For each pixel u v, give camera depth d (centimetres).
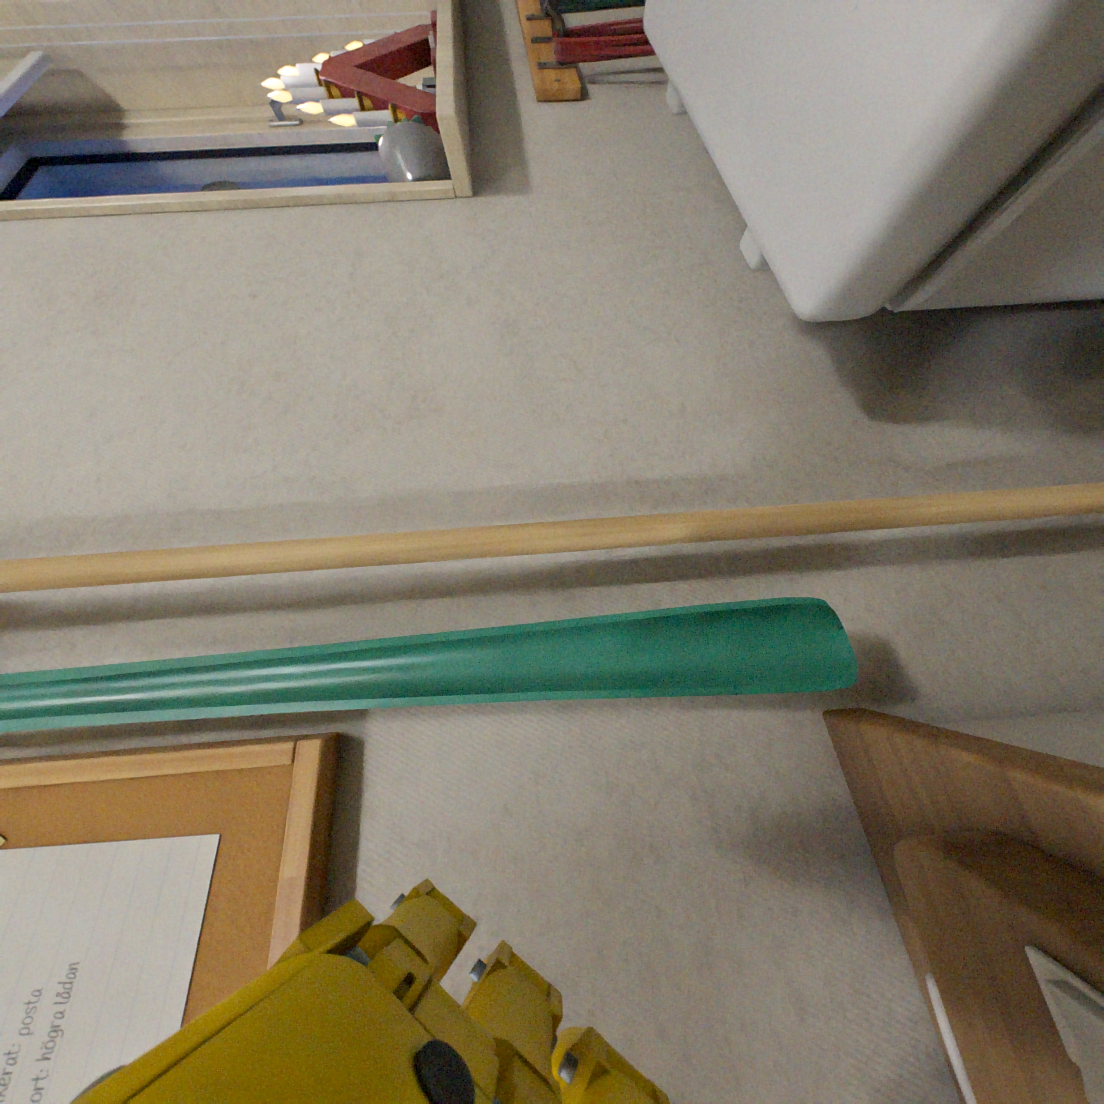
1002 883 10.5
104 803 19.3
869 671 22.7
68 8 65.1
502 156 45.9
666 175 44.1
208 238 39.8
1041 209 16.4
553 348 33.3
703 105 28.6
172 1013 16.3
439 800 20.3
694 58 29.0
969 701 22.0
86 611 24.4
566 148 46.6
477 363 32.7
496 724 21.7
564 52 50.2
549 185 43.4
